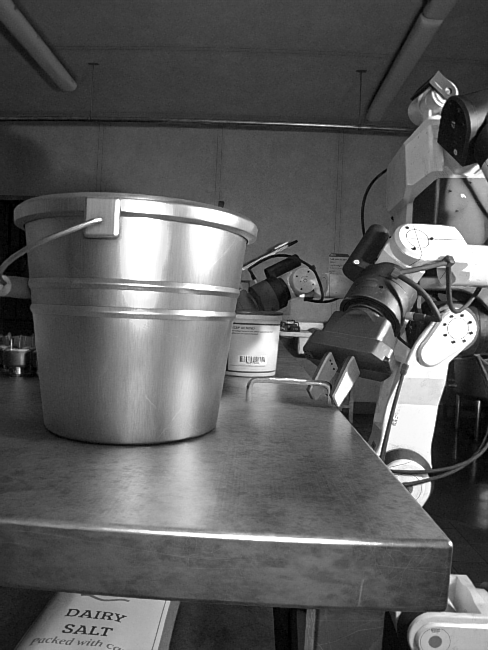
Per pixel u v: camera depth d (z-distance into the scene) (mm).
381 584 237
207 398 418
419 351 991
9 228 6770
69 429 387
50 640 905
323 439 430
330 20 3027
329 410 565
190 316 384
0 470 309
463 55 3330
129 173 4827
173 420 393
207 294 394
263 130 4783
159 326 374
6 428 414
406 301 635
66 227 362
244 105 4413
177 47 3442
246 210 4808
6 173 4859
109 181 4835
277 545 238
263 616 1189
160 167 4818
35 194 4857
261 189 4799
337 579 237
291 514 264
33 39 3198
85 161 4835
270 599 239
